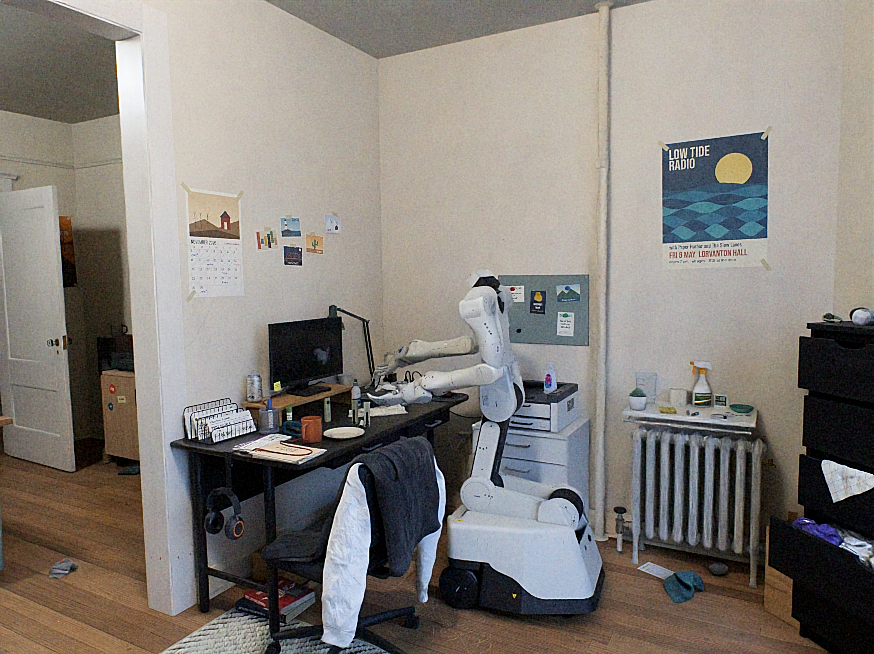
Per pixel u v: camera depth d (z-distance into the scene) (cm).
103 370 471.7
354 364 363.0
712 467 277.5
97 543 327.1
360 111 361.1
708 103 290.2
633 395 291.5
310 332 301.8
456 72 350.5
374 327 380.1
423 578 229.3
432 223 366.0
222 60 271.3
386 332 388.1
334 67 339.0
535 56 327.9
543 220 333.2
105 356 469.6
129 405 437.4
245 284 286.7
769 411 288.6
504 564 247.0
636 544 296.5
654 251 307.2
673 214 301.4
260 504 299.3
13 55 359.8
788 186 277.5
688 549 308.1
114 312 517.9
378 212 380.3
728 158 287.8
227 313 277.8
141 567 299.6
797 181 275.6
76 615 258.0
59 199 517.6
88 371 542.3
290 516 318.3
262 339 297.3
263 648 233.7
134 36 237.7
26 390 467.5
